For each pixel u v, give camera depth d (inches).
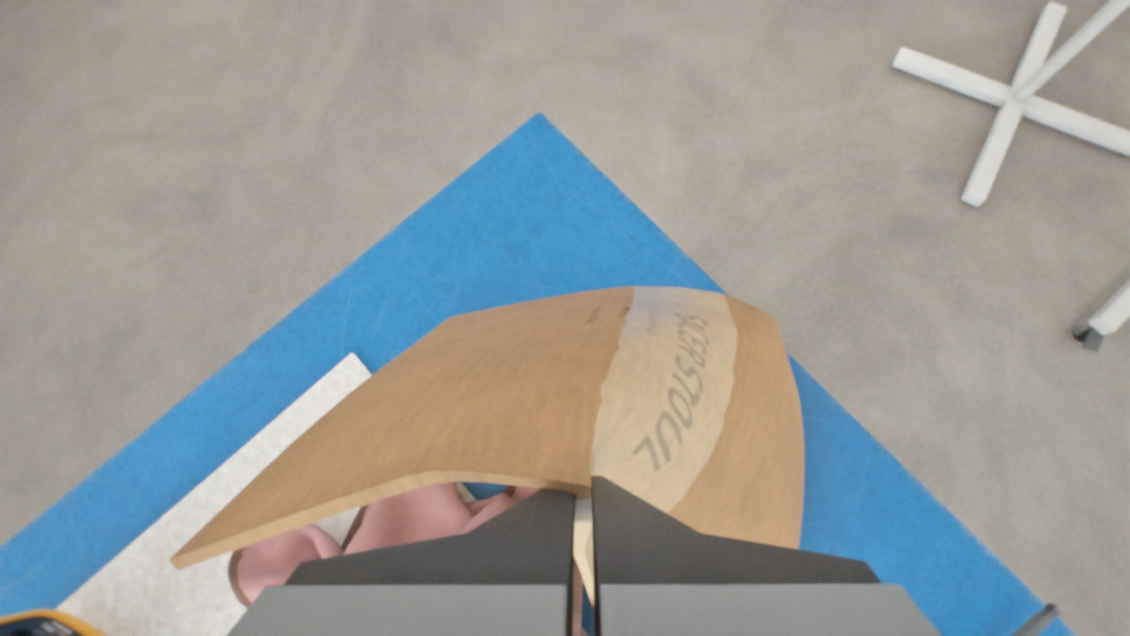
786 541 9.29
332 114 61.14
